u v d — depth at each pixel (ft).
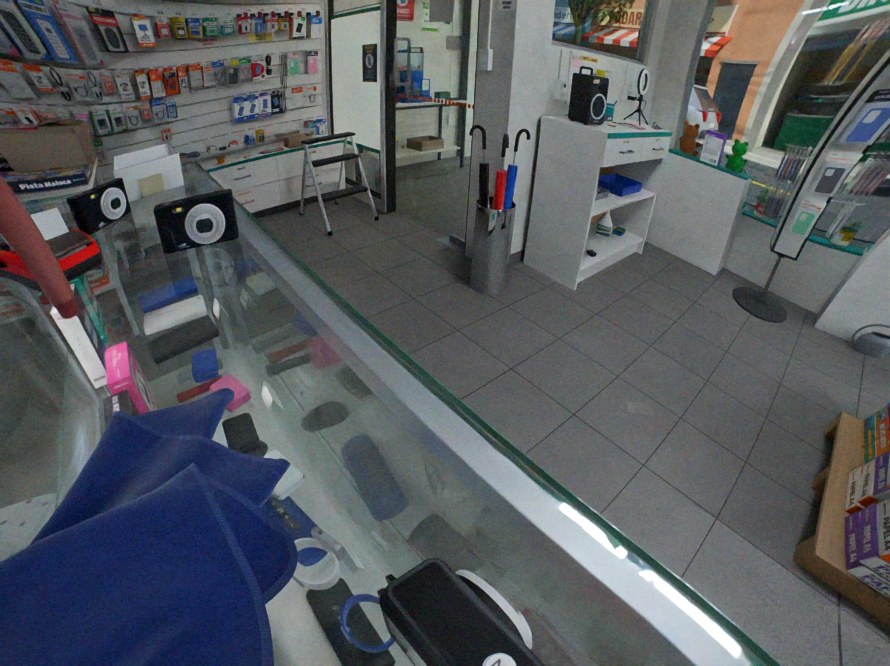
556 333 6.559
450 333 6.482
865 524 3.150
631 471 4.409
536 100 6.648
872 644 2.926
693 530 3.693
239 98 8.836
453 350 6.154
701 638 0.478
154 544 0.475
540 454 4.656
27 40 6.061
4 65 6.164
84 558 0.428
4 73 6.199
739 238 8.391
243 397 1.922
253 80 8.911
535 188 7.495
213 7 7.630
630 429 4.938
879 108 4.925
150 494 0.526
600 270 8.357
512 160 7.005
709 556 3.430
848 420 4.488
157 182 2.003
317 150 10.208
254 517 0.587
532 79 6.342
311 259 8.341
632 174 8.578
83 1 6.454
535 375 5.757
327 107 10.932
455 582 0.395
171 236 1.350
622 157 6.534
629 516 3.922
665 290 7.841
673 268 8.684
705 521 3.765
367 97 9.459
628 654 0.643
